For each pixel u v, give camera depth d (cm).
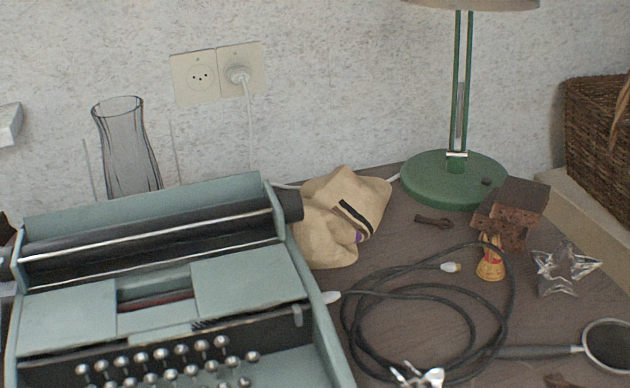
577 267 60.6
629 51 113.3
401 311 64.5
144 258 62.2
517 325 61.2
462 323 62.2
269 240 64.3
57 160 90.0
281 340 56.4
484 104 109.2
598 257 100.0
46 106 84.9
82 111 87.2
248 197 68.0
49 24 78.6
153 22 83.6
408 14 95.1
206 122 94.8
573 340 58.4
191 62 87.9
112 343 55.1
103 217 64.0
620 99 87.2
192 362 54.6
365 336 61.5
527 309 63.2
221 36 88.1
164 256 62.4
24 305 55.2
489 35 101.6
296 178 105.5
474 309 63.9
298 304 59.1
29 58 80.2
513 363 56.6
